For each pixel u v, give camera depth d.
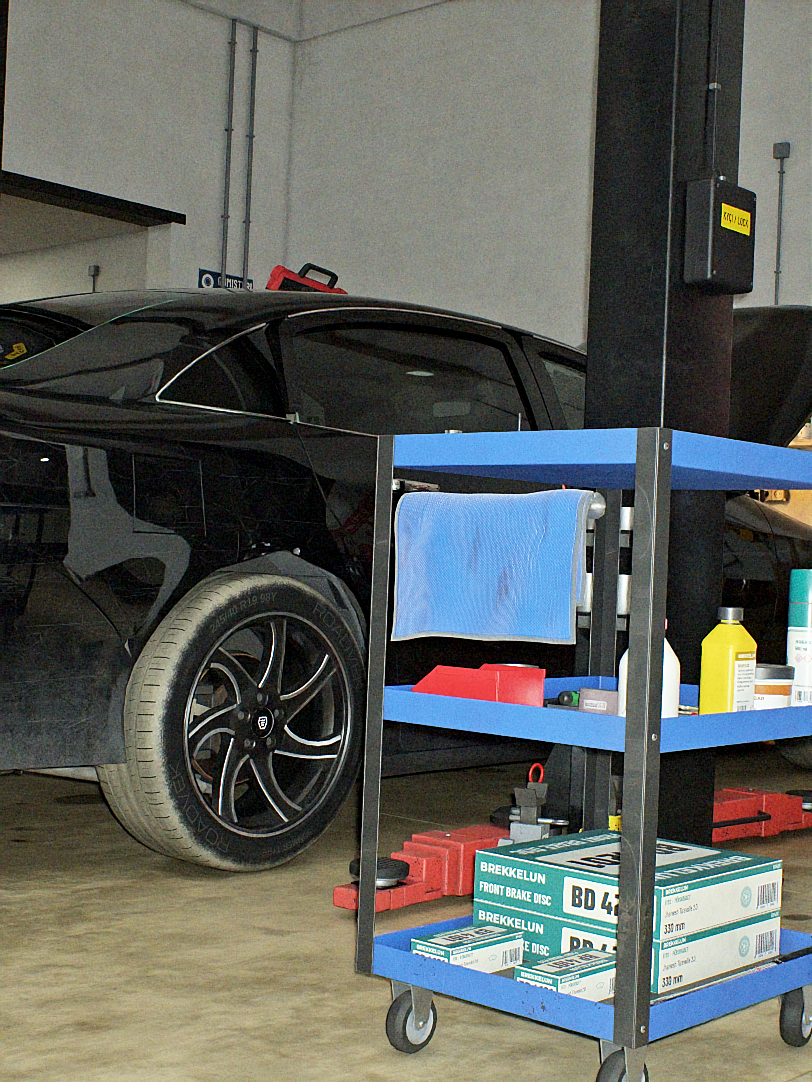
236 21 10.926
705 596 3.592
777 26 8.772
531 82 9.920
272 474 3.569
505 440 2.161
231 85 10.903
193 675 3.383
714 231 3.443
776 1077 2.270
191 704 3.389
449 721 2.211
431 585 2.143
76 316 4.476
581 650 3.574
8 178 9.643
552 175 9.784
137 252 12.516
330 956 2.849
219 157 10.893
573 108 9.694
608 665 2.735
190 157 10.702
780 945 2.494
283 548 3.554
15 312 4.571
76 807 4.343
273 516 3.544
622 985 2.001
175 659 3.356
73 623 3.221
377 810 2.292
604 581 2.746
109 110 10.195
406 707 2.266
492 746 4.205
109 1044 2.295
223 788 3.491
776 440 5.545
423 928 2.412
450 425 10.270
